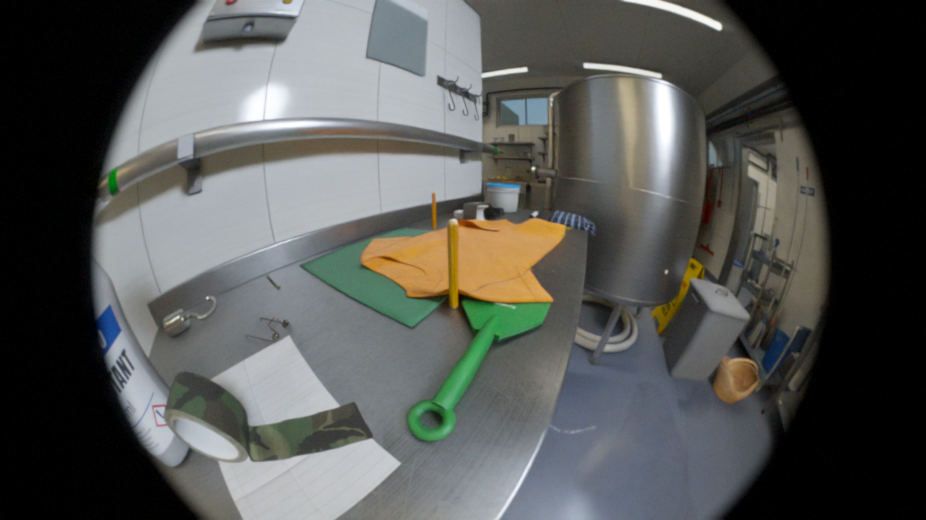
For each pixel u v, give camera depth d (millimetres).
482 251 389
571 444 619
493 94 3911
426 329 202
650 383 793
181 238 138
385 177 527
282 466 54
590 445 586
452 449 94
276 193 301
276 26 110
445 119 659
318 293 254
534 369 153
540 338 187
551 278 301
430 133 516
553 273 316
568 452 585
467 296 247
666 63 1187
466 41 603
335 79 311
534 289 261
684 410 520
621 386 845
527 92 3565
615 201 765
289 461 60
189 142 86
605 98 625
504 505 58
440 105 617
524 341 185
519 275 306
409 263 338
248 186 245
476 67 714
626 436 561
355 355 163
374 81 393
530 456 86
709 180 1665
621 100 572
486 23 1696
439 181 720
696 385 614
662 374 815
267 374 119
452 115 683
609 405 758
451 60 581
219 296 208
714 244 1733
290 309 213
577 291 263
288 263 341
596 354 1022
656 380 794
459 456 89
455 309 235
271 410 90
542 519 317
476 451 93
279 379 119
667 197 602
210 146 126
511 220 673
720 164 1365
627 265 795
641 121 551
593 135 757
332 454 77
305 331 182
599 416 716
